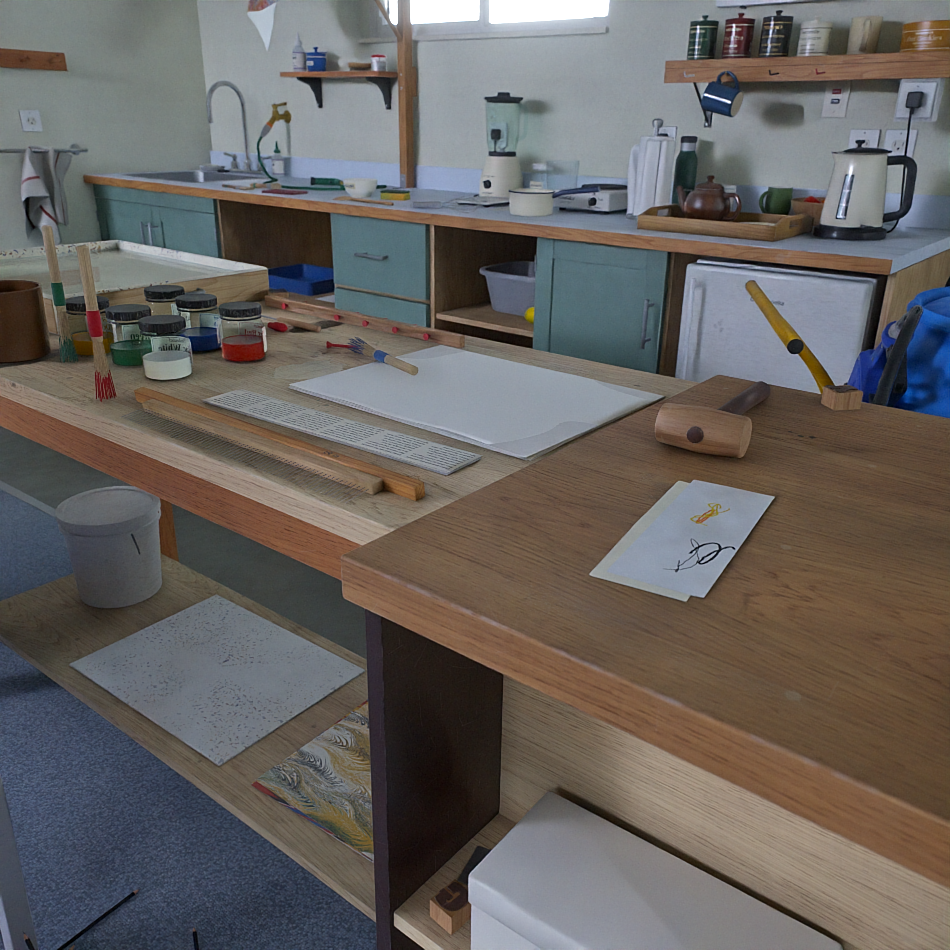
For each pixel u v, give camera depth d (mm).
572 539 734
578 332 2686
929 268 2333
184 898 1468
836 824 488
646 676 557
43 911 1446
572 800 904
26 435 1321
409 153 3673
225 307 1278
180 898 1468
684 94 2943
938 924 688
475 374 1244
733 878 801
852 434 986
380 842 832
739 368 2363
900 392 1425
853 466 896
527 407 1107
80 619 1877
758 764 509
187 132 4414
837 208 2339
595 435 972
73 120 3979
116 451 1163
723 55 2696
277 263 3910
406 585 662
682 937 735
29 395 1174
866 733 510
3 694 1965
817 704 534
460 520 765
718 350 2386
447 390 1171
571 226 2573
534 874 791
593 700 575
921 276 2290
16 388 1193
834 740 504
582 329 2674
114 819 1627
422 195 3428
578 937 733
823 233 2370
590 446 939
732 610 633
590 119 3178
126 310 1247
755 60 2586
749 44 2666
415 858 869
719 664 571
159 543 1973
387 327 1488
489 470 926
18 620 1872
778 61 2548
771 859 768
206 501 1060
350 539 834
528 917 754
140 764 1760
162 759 1500
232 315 1271
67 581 2025
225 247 3684
